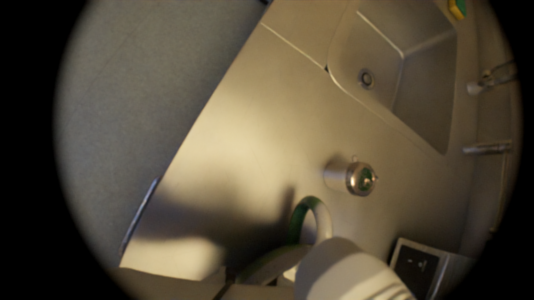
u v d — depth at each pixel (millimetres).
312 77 308
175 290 108
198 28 1128
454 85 506
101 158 853
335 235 287
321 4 338
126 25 966
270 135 267
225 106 248
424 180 390
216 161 235
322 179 291
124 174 887
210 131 237
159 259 194
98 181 833
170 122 1007
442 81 548
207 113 238
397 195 351
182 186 216
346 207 301
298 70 299
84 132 832
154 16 1032
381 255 319
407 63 720
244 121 255
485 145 430
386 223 332
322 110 307
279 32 295
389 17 646
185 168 220
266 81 275
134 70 963
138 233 190
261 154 258
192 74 1084
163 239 200
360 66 643
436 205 400
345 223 297
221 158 237
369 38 682
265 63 278
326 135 304
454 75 520
